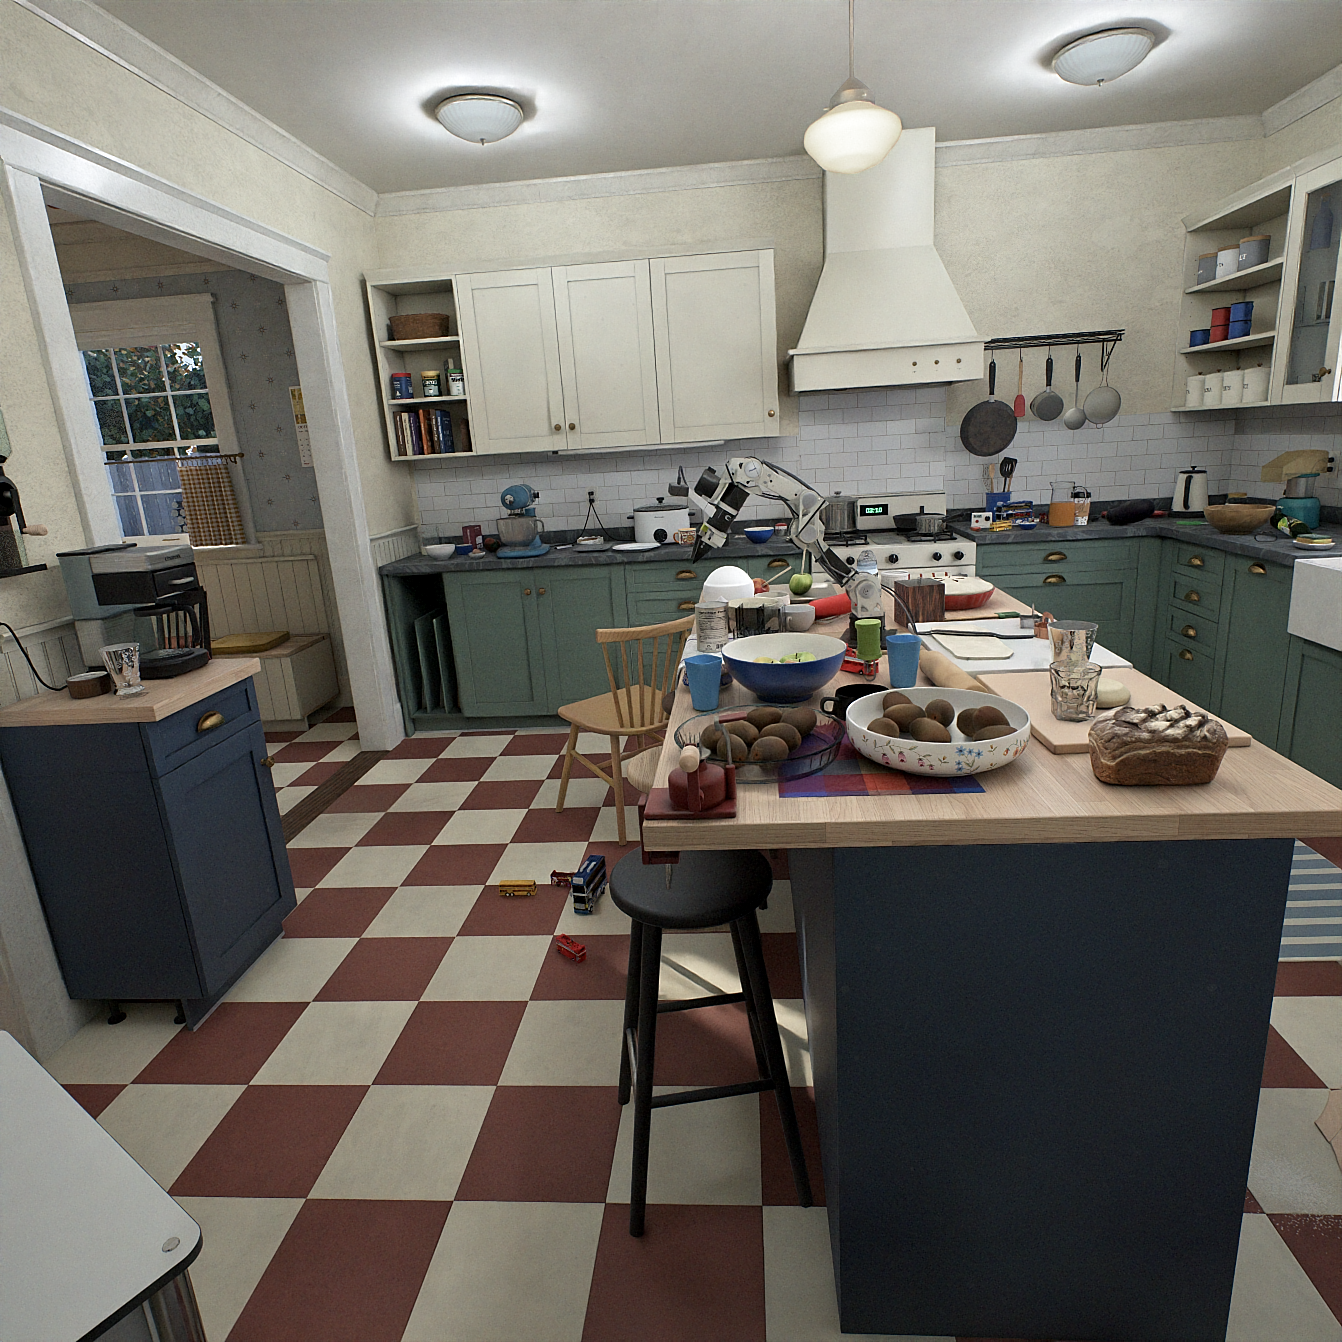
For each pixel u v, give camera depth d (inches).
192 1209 65.77
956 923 45.61
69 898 83.50
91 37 95.31
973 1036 47.36
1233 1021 45.92
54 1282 23.34
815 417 173.54
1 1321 22.35
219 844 88.41
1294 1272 55.75
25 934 82.05
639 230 167.12
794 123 142.84
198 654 90.38
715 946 95.58
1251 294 159.61
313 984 93.25
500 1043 82.08
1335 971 84.87
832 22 108.41
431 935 101.35
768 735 53.20
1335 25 118.45
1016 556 155.47
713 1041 80.53
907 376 152.08
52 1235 24.80
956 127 149.68
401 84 118.51
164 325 178.68
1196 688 143.56
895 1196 50.62
